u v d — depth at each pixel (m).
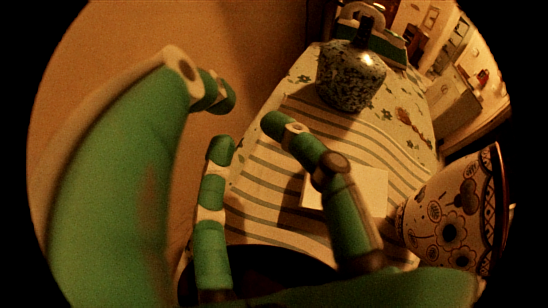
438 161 0.935
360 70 0.112
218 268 0.051
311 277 0.112
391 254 0.118
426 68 1.224
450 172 0.052
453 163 0.053
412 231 0.081
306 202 0.124
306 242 0.138
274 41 0.261
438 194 0.059
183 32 0.091
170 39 0.085
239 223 0.151
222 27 0.130
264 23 0.192
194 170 0.236
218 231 0.069
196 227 0.066
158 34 0.069
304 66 0.225
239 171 0.171
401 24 1.233
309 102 0.193
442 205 0.050
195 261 0.052
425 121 0.171
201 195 0.079
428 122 0.170
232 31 0.150
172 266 0.241
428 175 0.140
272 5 0.168
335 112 0.184
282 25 0.244
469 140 0.463
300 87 0.206
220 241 0.064
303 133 0.080
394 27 1.455
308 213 0.148
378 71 0.109
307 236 0.140
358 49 0.108
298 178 0.161
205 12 0.092
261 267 0.131
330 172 0.061
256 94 0.324
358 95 0.142
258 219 0.151
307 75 0.215
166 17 0.061
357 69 0.113
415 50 1.213
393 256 0.116
